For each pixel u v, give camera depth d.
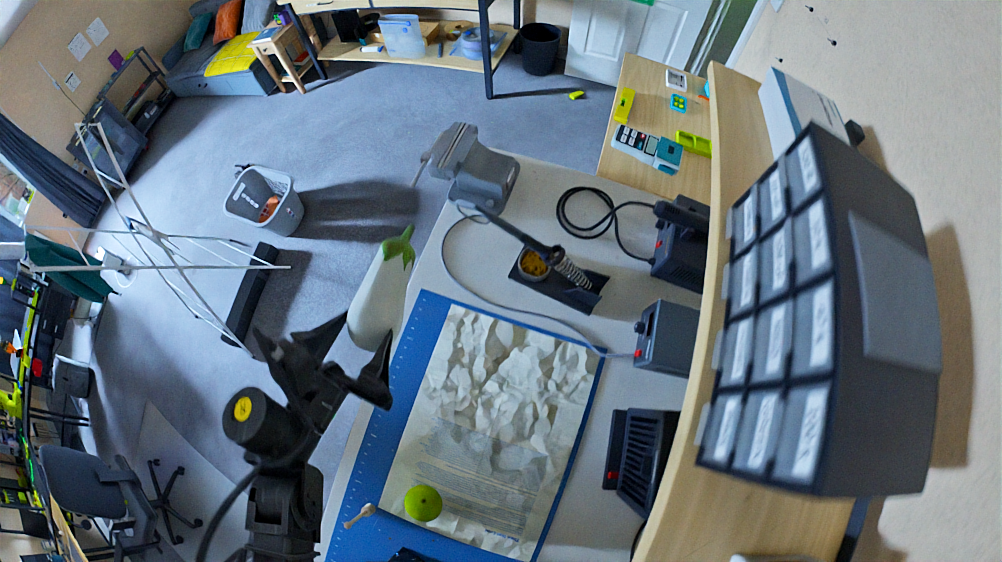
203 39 2.021
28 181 0.846
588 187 0.723
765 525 0.196
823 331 0.138
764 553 0.186
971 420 0.088
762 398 0.193
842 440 0.103
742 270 0.271
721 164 0.317
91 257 0.679
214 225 1.785
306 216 1.771
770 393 0.186
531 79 2.100
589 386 0.594
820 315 0.144
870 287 0.128
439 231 0.707
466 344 0.624
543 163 0.761
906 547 0.098
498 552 0.493
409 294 0.662
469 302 0.655
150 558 0.949
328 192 1.821
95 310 1.584
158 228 1.814
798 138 0.190
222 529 1.150
